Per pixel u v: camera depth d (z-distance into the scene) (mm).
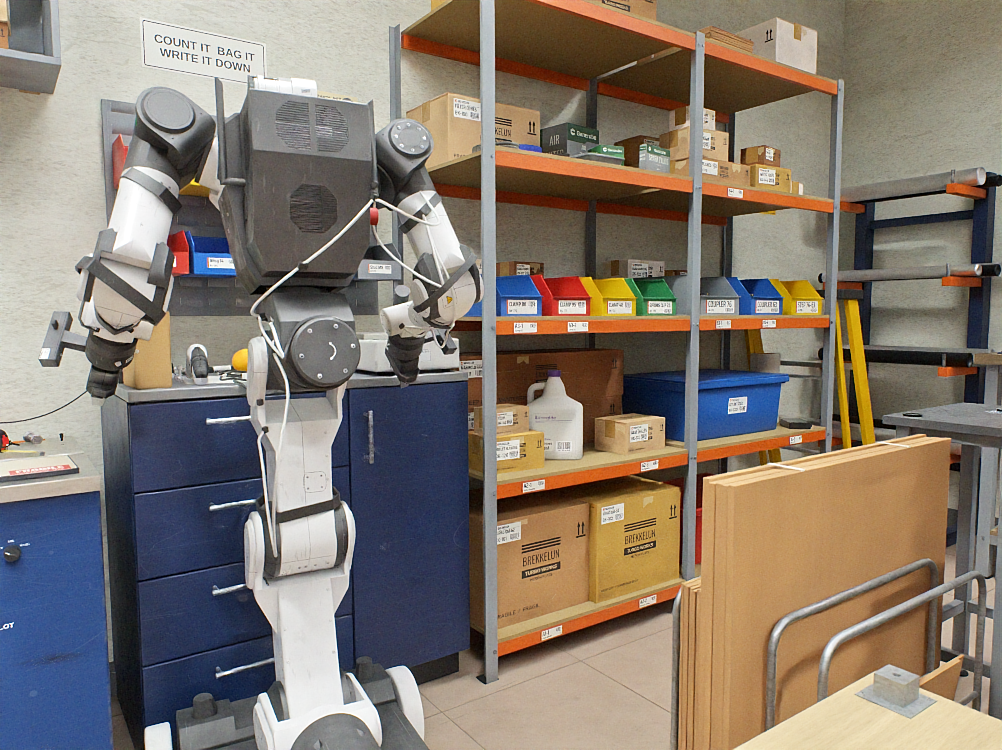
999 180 3232
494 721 1890
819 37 3755
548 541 2259
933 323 3589
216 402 1646
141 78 1965
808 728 980
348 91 2305
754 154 2830
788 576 1303
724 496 1214
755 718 1273
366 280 2278
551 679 2107
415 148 1385
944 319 3547
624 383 2875
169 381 1616
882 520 1487
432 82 2476
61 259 1886
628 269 2828
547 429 2348
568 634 2403
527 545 2210
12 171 1813
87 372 1937
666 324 2421
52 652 1402
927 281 3602
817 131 3801
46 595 1390
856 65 3836
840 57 3878
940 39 3496
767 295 2865
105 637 1455
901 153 3672
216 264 1903
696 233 2472
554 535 2271
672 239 3216
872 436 3215
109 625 2009
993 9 3309
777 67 2675
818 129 3805
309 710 1356
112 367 1457
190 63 2031
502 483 2071
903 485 1529
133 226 1147
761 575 1255
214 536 1663
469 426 2351
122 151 1776
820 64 3776
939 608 1667
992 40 3318
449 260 1390
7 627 1357
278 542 1334
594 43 2457
